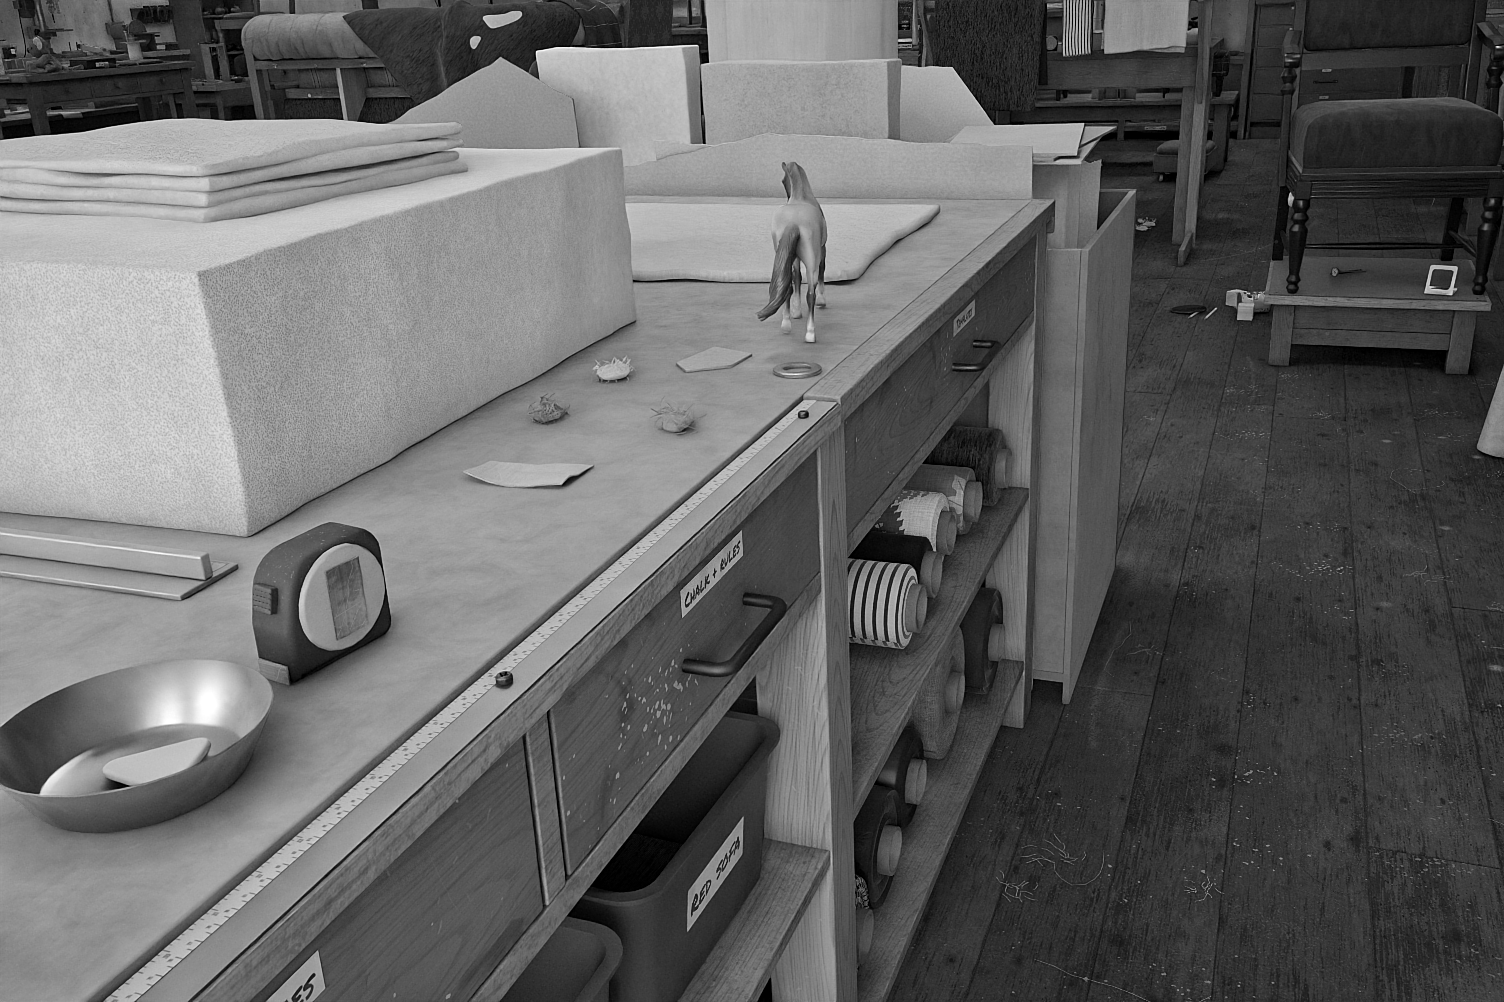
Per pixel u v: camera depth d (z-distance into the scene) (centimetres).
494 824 70.0
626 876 120.8
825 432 111.6
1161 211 705.7
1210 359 440.6
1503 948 176.5
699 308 148.2
